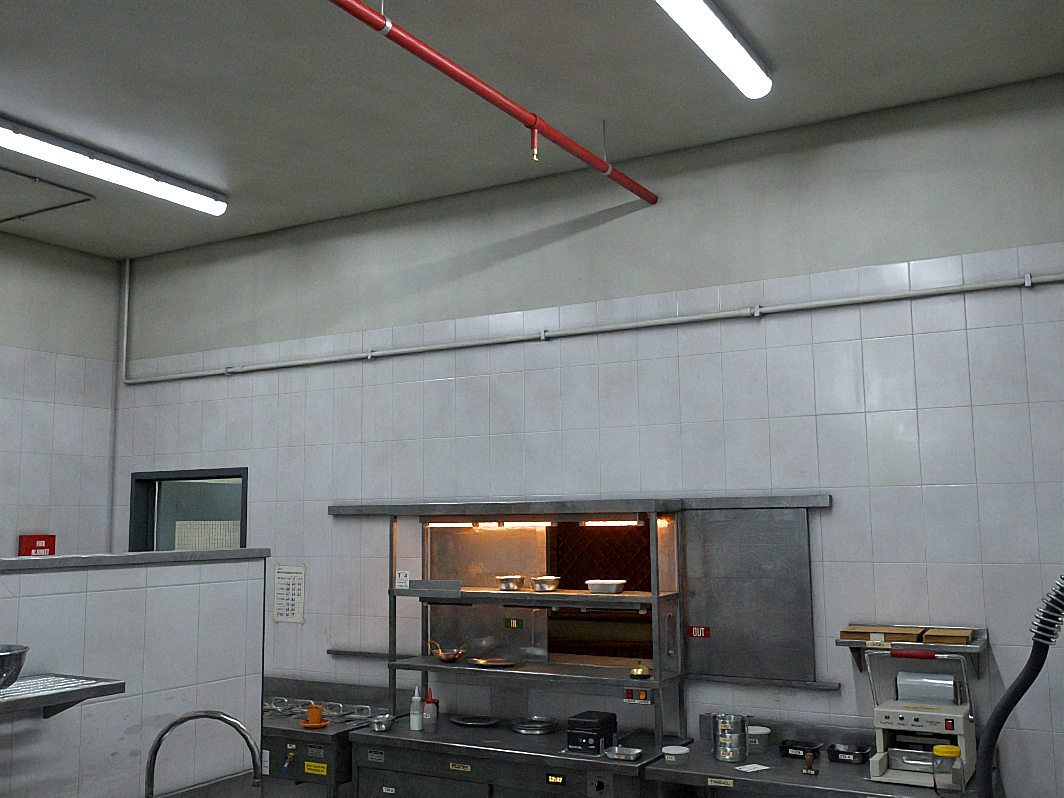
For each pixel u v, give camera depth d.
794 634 4.245
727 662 4.373
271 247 6.006
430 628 5.142
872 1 3.410
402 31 3.137
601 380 4.847
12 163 4.841
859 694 4.129
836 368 4.306
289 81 3.977
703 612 4.448
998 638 3.900
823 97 4.186
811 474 4.313
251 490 5.890
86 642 2.842
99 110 4.234
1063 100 3.977
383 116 4.330
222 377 6.098
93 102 4.153
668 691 4.528
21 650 2.379
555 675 4.427
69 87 4.009
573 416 4.902
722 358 4.560
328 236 5.794
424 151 4.745
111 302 6.578
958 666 3.959
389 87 4.042
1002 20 3.551
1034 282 3.933
